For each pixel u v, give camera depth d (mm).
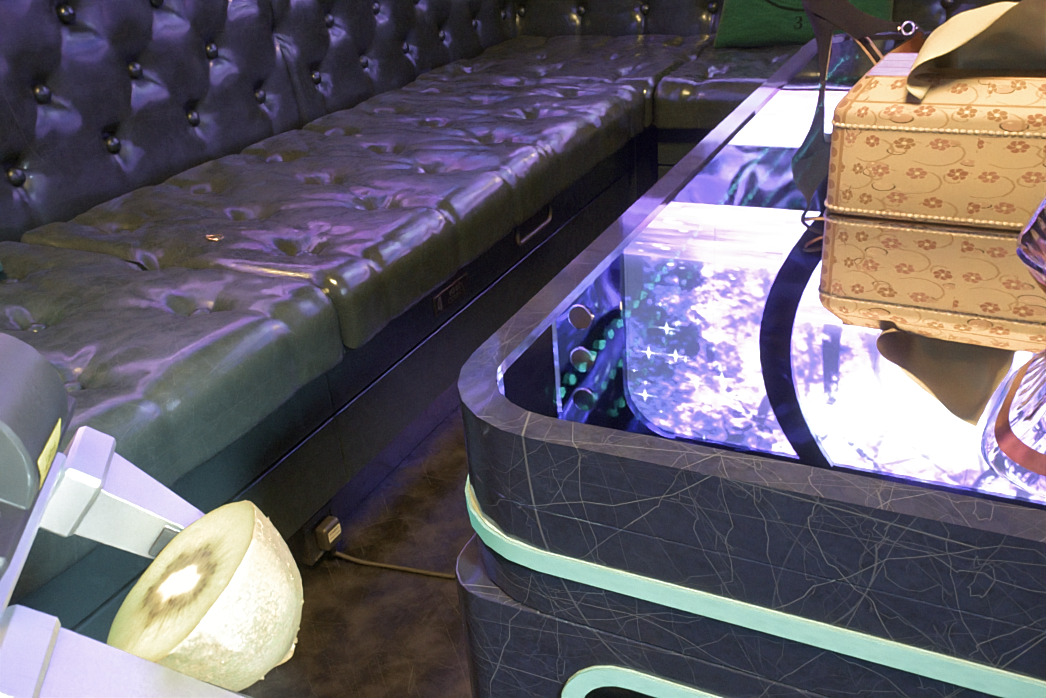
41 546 818
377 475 1478
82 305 1146
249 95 1895
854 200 717
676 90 2077
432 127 1857
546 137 1723
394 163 1626
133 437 898
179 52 1728
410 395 1440
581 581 489
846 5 1078
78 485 263
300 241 1325
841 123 698
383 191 1490
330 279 1175
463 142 1728
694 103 2068
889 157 690
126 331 1054
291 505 1208
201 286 1178
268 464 1155
